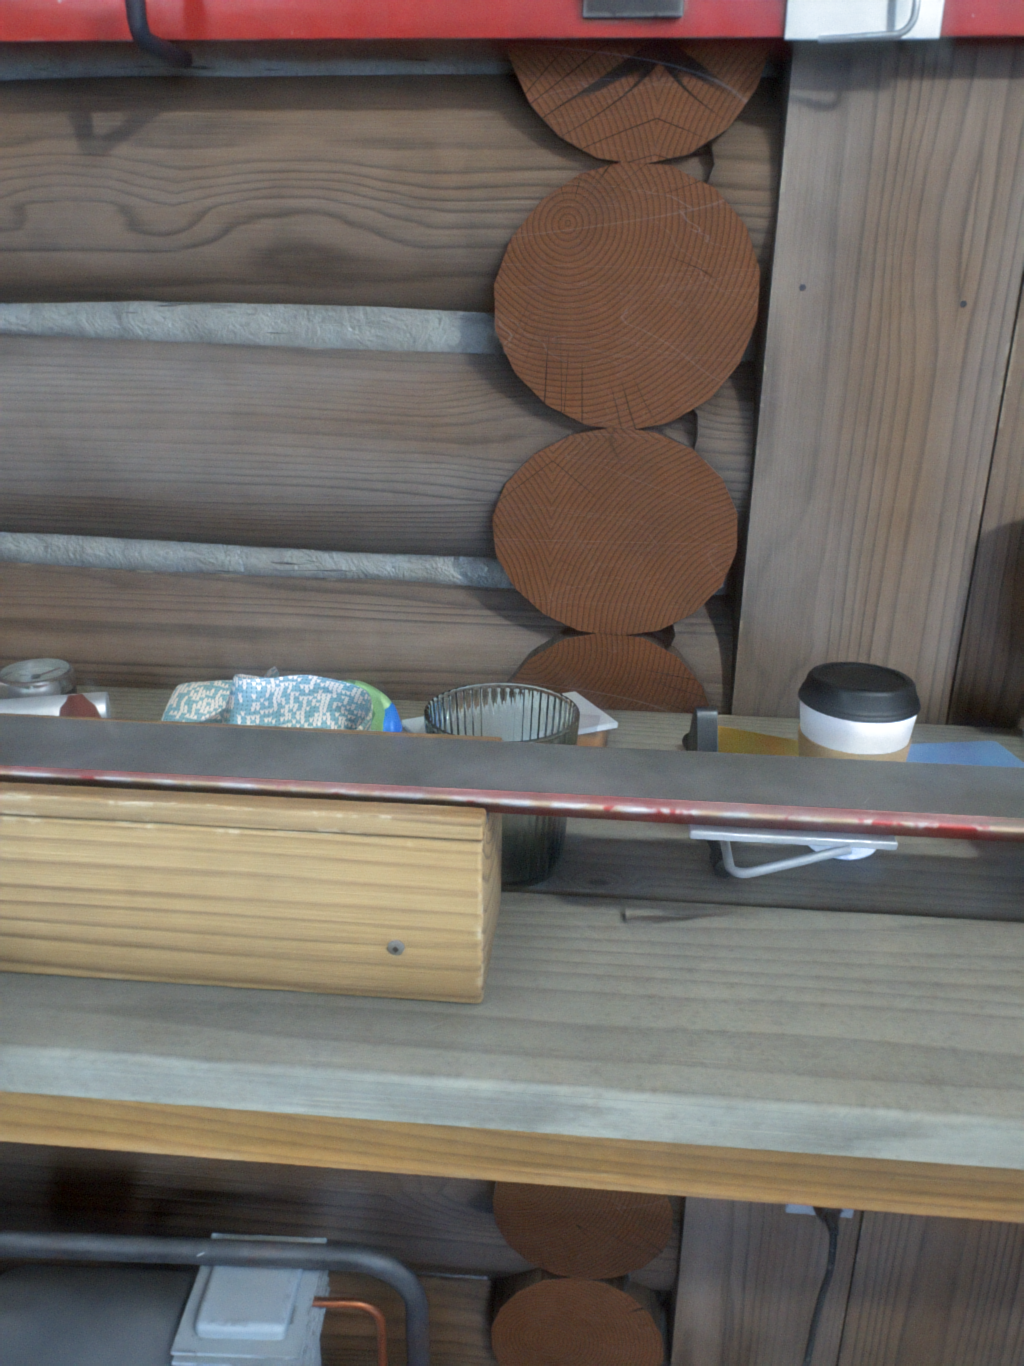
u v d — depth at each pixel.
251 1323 0.819
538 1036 0.491
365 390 0.802
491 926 0.538
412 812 0.480
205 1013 0.503
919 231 0.714
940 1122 0.450
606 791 0.490
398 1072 0.469
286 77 0.756
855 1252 1.037
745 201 0.726
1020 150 0.693
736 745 0.728
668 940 0.561
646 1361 1.107
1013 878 0.623
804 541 0.794
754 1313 1.070
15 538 0.900
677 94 0.699
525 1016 0.504
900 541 0.788
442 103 0.738
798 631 0.819
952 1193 0.538
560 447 0.785
